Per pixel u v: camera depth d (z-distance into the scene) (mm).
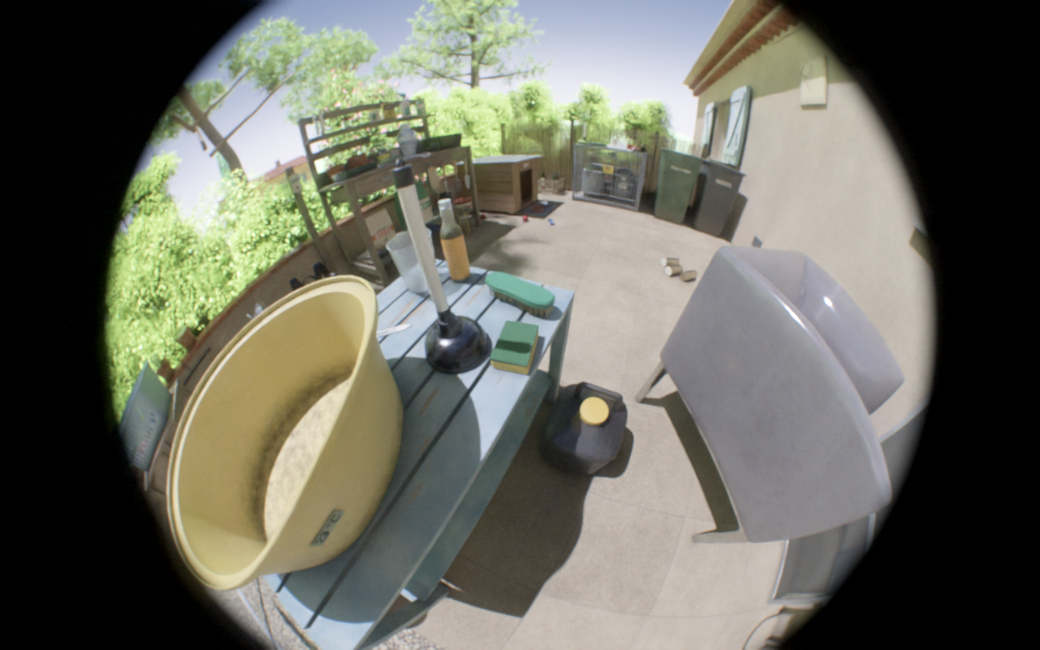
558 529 582
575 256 1760
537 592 422
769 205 1238
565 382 997
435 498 252
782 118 679
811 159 533
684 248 1910
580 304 1355
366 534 199
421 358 425
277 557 64
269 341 274
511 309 513
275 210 1182
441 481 270
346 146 1159
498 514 628
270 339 275
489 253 1842
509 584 446
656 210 2404
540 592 422
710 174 1744
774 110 739
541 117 2857
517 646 260
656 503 598
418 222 256
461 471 281
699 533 472
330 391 362
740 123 1388
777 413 270
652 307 1317
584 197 2791
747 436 343
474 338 402
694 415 539
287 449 264
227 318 780
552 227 2187
